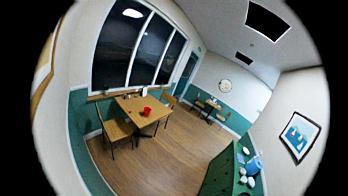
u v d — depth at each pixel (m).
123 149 1.167
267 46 0.684
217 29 1.221
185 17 1.136
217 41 1.810
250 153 1.065
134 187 0.749
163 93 1.831
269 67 1.172
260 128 1.170
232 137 3.071
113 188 0.573
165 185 0.964
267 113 1.131
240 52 1.637
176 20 1.074
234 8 0.429
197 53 2.550
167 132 2.008
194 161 1.568
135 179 0.860
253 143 1.146
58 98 0.133
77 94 0.532
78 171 0.129
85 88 0.618
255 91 2.515
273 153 0.565
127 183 0.749
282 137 0.527
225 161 1.088
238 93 2.893
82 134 0.744
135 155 1.195
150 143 1.547
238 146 1.180
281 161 0.364
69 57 0.237
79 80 0.494
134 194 0.659
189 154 1.689
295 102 0.429
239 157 0.923
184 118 2.864
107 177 0.649
